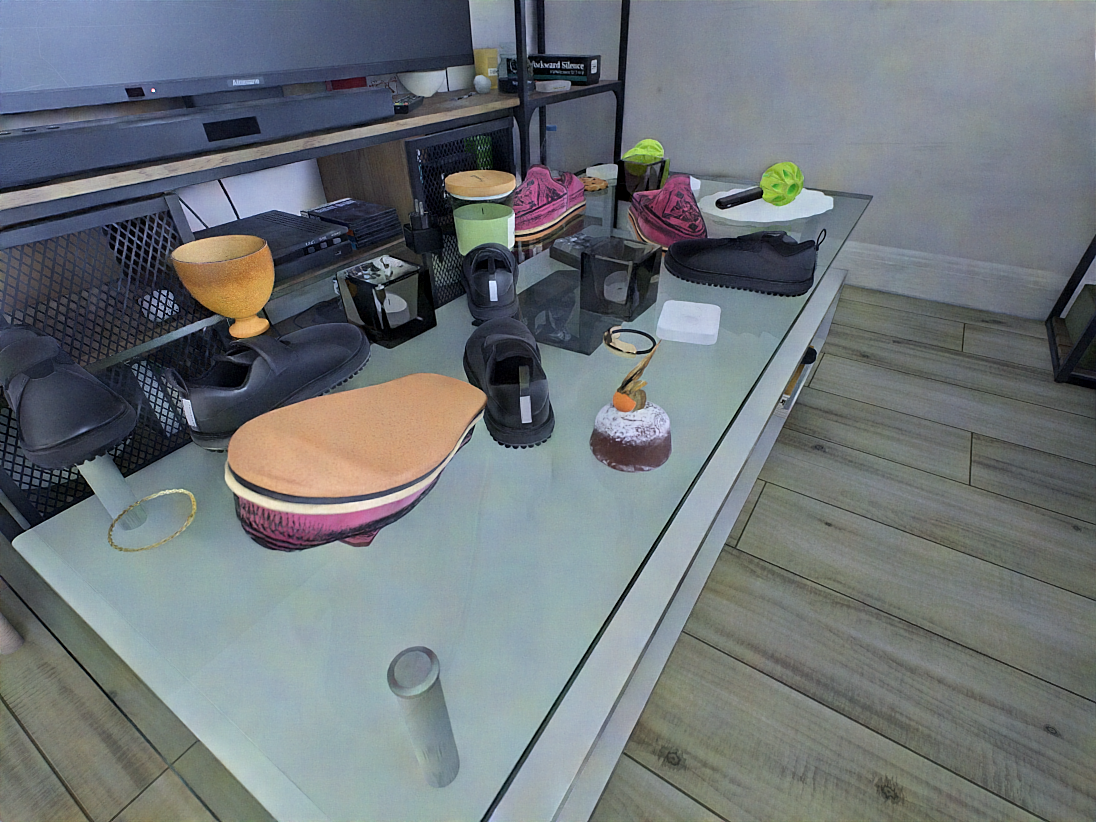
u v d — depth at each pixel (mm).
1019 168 1467
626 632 488
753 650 776
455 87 1696
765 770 654
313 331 545
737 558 906
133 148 775
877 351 1449
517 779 396
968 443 1138
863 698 721
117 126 755
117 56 833
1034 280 1552
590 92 1690
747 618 817
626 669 461
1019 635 791
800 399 1275
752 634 796
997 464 1085
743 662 762
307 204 1404
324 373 534
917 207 1627
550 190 922
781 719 700
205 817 624
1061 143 1402
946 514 980
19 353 480
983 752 668
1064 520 966
